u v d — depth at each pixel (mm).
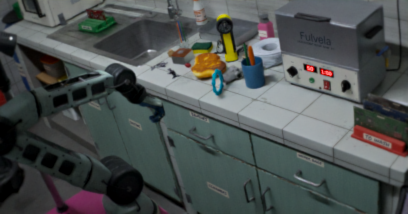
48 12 2930
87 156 1496
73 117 3477
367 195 1470
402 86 1659
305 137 1543
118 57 2374
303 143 1563
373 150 1411
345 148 1450
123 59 2340
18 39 3098
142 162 2604
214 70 1969
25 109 1270
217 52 2177
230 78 1922
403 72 1734
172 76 2086
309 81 1723
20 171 3235
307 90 1772
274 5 2203
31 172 3198
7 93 1546
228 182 2053
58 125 3525
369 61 1582
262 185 1877
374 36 1567
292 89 1799
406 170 1306
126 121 2484
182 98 1960
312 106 1679
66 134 3488
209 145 2011
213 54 2062
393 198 1421
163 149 2338
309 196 1694
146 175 2657
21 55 3314
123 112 2455
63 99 1349
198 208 2398
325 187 1604
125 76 1438
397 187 1386
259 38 2227
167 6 2611
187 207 2541
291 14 1639
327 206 1647
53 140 3493
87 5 3111
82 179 1439
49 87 1368
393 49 1845
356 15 1527
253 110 1737
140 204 1576
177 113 2066
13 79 4016
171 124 2153
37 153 1338
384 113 1405
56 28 2991
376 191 1431
